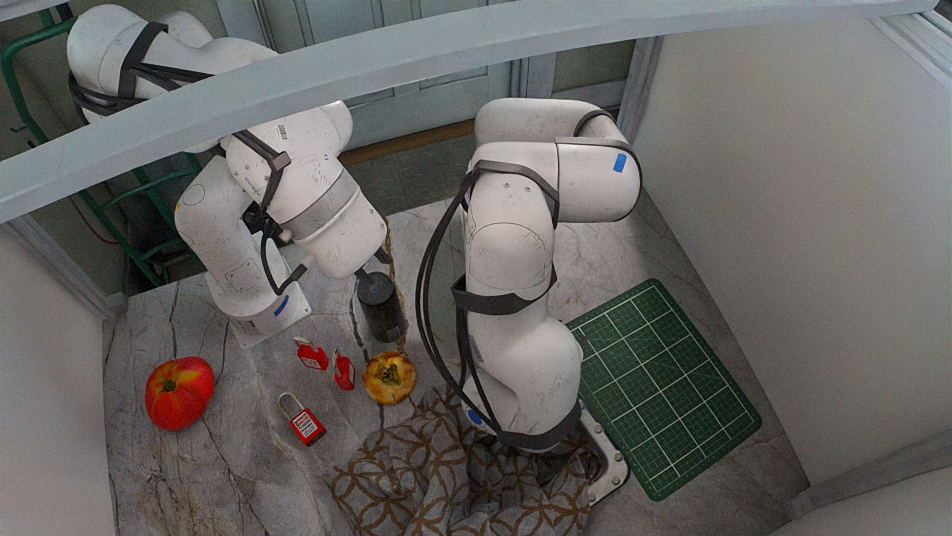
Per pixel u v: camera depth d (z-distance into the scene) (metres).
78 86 0.408
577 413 0.572
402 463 0.618
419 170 2.211
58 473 0.573
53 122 1.406
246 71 0.260
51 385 0.623
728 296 0.815
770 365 0.747
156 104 0.250
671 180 0.884
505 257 0.451
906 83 0.398
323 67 0.258
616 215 0.532
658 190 0.936
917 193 0.423
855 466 0.591
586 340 0.693
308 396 0.779
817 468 0.673
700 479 0.711
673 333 0.829
